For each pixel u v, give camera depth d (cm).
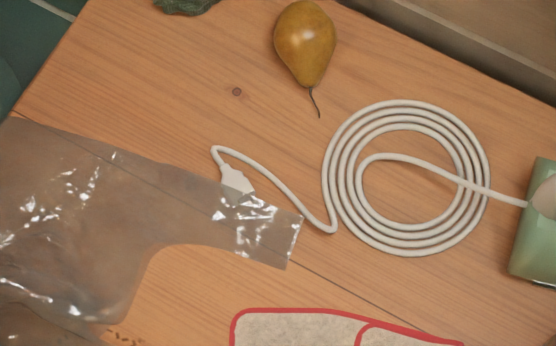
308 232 105.8
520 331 102.3
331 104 110.9
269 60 112.8
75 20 114.7
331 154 108.4
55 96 111.1
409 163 108.6
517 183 107.8
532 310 103.0
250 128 109.9
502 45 113.2
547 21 105.6
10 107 130.1
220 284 103.8
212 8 115.0
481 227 106.1
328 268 104.5
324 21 108.2
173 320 102.5
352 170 107.7
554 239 98.0
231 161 108.6
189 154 108.8
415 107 110.8
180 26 114.2
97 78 111.9
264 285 103.8
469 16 111.8
